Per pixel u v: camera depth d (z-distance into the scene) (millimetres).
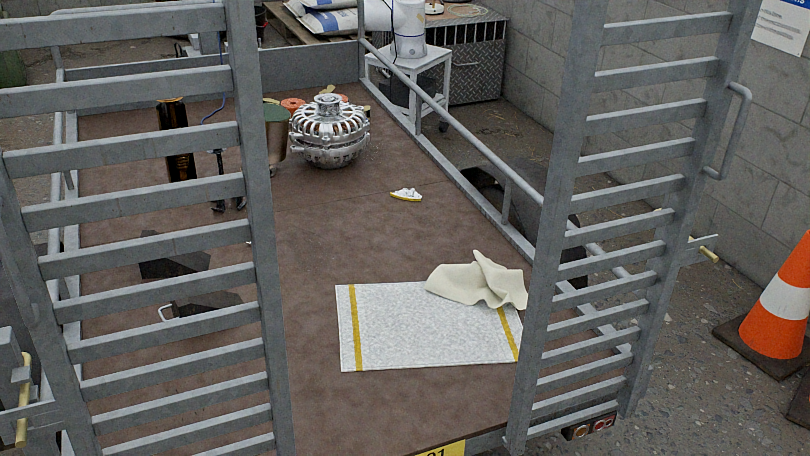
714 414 2156
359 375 1619
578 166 1128
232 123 863
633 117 1118
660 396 2215
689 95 2879
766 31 2474
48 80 4390
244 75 806
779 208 2568
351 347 1693
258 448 1185
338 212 2235
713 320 2543
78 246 2003
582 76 1003
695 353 2390
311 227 2155
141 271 1896
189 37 3819
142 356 1654
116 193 856
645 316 1433
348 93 3102
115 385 997
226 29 794
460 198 2331
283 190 2347
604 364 1467
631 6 3103
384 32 4657
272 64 3021
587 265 1271
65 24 726
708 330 2495
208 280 964
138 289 932
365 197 2321
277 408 1119
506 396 1574
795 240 2530
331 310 1817
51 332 885
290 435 1165
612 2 3216
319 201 2291
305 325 1764
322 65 3114
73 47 4939
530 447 2029
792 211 2518
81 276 1914
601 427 1656
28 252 818
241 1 761
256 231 926
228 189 902
